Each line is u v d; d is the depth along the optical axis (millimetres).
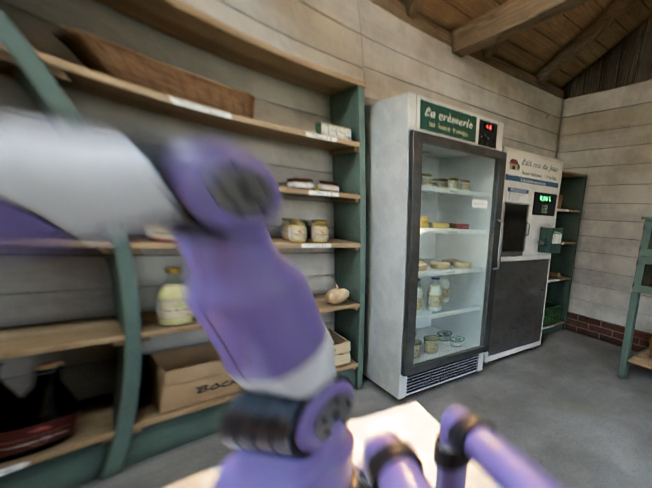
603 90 3068
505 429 1832
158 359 1758
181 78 1462
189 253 240
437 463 224
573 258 3361
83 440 1512
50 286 1592
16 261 1551
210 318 250
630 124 2936
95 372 1710
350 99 1861
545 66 2994
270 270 257
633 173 2946
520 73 2911
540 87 3094
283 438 295
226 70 1750
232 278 244
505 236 2650
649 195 2875
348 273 2089
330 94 1989
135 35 1621
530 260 2624
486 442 187
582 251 3318
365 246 1976
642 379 2524
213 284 243
